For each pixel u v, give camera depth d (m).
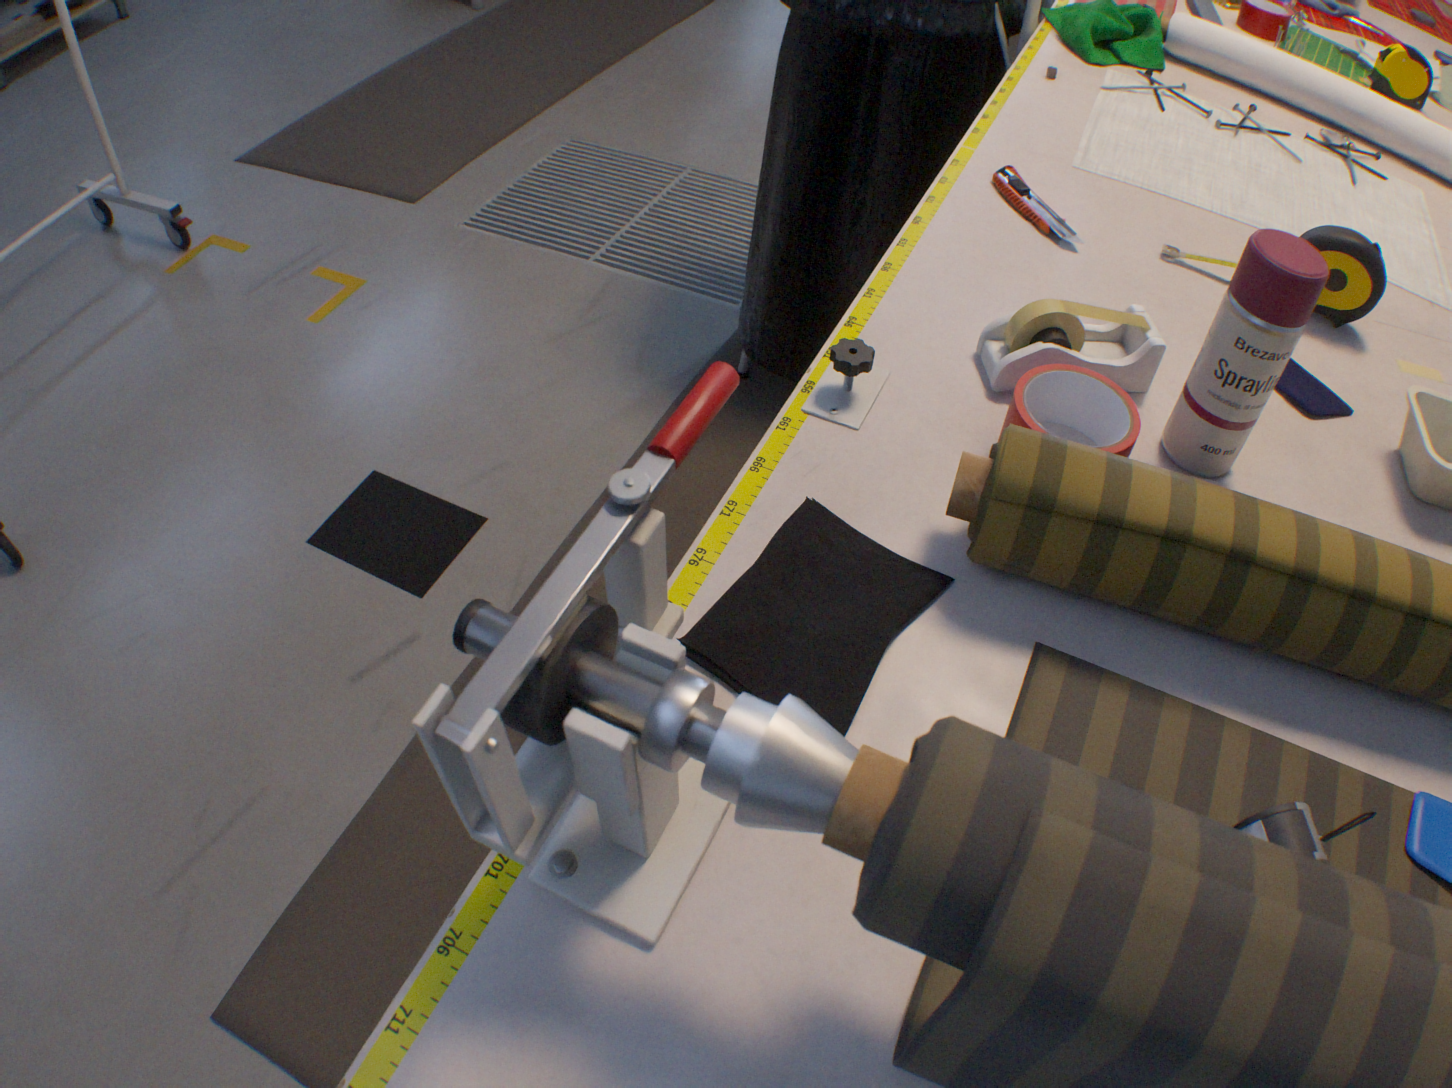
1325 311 0.870
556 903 0.506
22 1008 1.197
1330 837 0.492
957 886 0.338
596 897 0.501
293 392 2.087
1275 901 0.319
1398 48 1.302
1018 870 0.330
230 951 1.301
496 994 0.472
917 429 0.751
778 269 1.804
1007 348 0.787
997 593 0.650
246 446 1.974
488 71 3.202
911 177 1.562
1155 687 0.603
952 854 0.339
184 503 1.865
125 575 1.741
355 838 1.428
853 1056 0.457
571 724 0.402
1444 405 0.730
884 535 0.680
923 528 0.685
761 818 0.387
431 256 2.435
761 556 0.649
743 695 0.407
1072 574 0.602
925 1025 0.374
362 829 1.438
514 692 0.376
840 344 0.748
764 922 0.503
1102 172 1.048
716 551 0.665
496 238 2.492
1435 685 0.548
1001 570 0.663
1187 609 0.587
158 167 2.813
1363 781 0.556
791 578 0.641
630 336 2.230
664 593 0.498
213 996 1.254
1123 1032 0.312
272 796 1.469
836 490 0.706
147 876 1.363
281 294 2.329
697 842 0.523
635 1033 0.462
